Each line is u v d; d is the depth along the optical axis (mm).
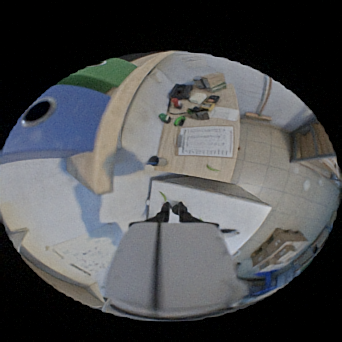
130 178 470
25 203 88
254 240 925
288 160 595
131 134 372
